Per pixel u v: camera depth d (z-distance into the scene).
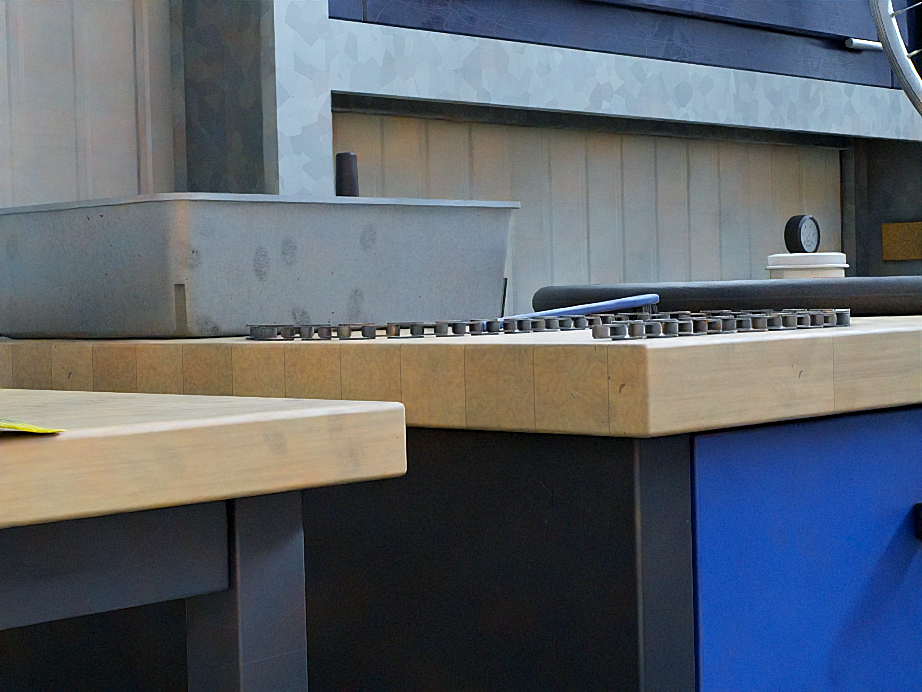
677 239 2.083
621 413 0.749
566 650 0.802
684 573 0.794
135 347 0.987
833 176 2.328
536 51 1.696
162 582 0.664
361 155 1.717
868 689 0.906
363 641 0.896
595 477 0.787
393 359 0.844
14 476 0.580
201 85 1.573
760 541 0.836
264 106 1.468
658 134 2.032
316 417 0.675
